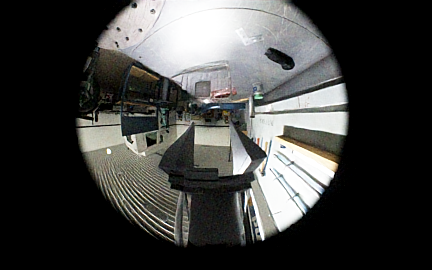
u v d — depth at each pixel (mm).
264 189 354
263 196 311
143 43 95
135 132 965
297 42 59
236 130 99
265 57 178
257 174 592
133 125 936
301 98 194
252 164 60
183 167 53
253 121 985
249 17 60
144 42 94
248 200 542
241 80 400
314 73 88
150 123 1393
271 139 499
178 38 124
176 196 2135
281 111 413
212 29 108
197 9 52
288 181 172
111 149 3107
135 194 1116
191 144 105
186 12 55
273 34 80
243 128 1408
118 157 2872
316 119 113
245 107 1302
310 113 148
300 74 166
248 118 1303
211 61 246
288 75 229
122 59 538
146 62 178
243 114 1698
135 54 117
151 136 6464
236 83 450
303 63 109
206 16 71
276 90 409
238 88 539
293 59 124
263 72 276
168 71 283
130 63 701
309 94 141
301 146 153
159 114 3358
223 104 1375
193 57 217
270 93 499
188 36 124
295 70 170
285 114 346
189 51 184
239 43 147
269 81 351
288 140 255
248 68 271
